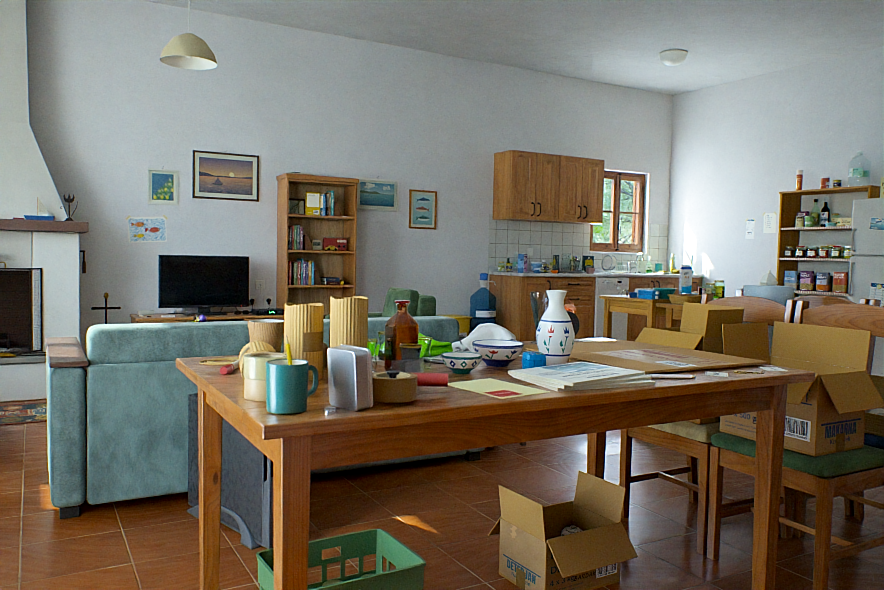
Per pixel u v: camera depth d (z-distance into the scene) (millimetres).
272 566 2050
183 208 6157
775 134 7671
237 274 6168
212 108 6227
